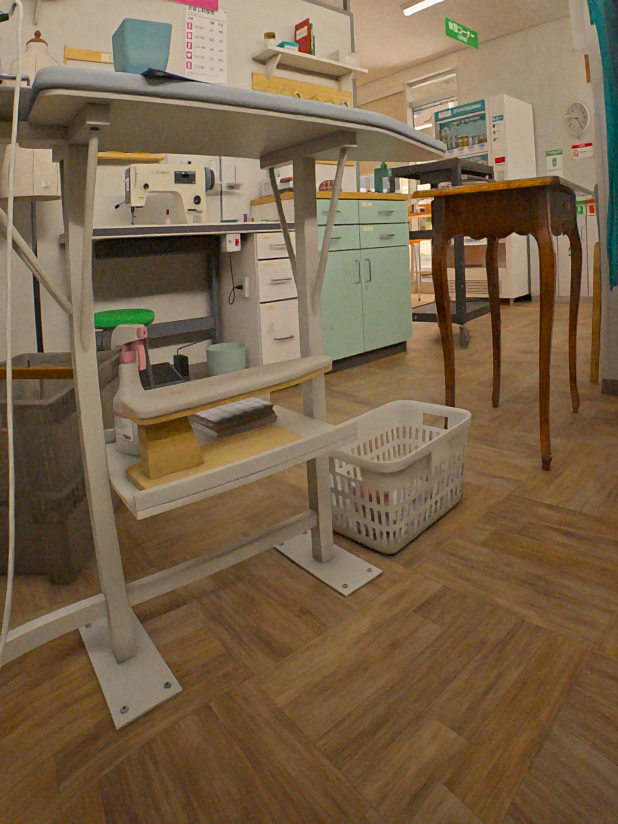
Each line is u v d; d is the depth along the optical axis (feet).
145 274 8.803
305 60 10.974
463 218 5.475
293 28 11.365
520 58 19.008
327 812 1.774
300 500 4.826
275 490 5.054
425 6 16.260
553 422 6.273
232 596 3.305
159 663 2.562
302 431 3.428
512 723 2.111
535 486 4.659
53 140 2.481
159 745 2.062
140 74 2.310
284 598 3.301
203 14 9.712
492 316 7.108
